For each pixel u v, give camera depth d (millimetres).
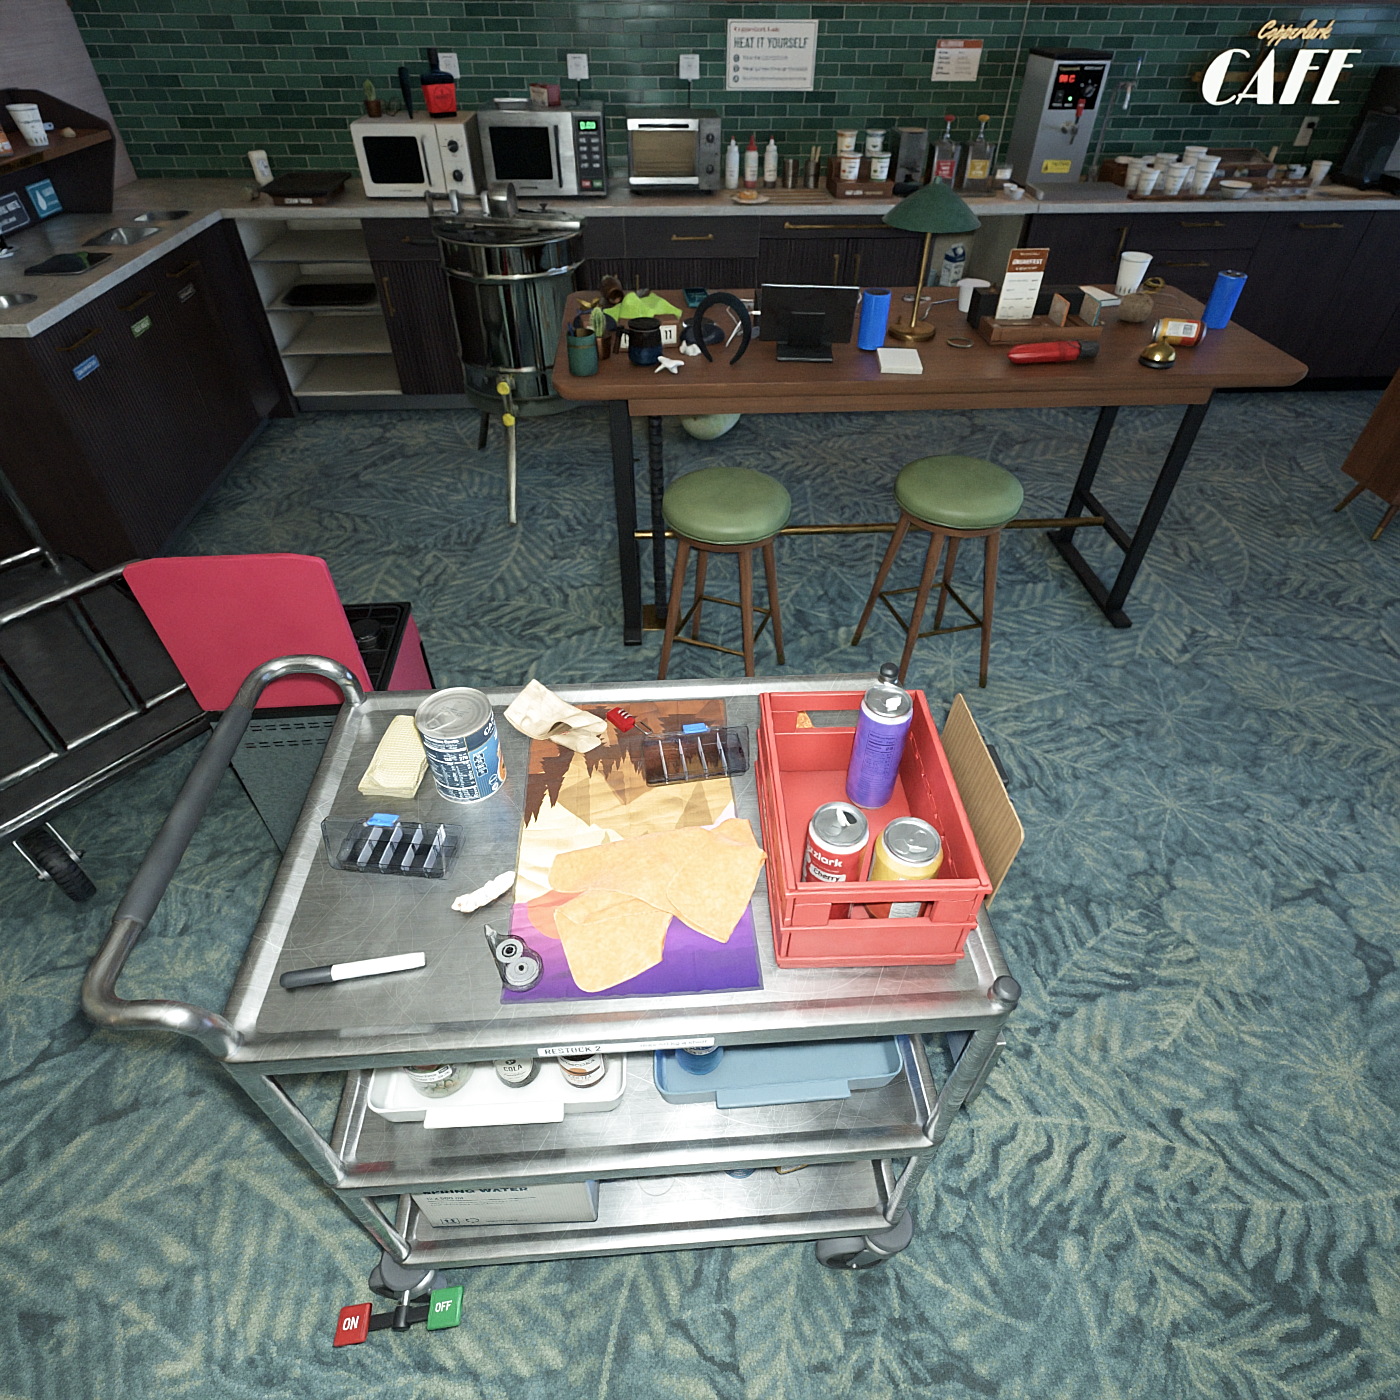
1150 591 2964
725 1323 1359
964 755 987
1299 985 1820
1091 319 2266
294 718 1670
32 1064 1668
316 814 972
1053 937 1904
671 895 872
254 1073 766
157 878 810
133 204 3421
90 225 3148
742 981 823
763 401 2198
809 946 805
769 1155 1013
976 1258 1431
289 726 1683
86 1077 1650
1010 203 3581
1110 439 3917
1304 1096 1641
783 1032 784
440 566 3050
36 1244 1436
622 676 2588
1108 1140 1576
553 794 1005
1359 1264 1430
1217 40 3745
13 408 2455
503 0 3483
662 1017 787
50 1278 1400
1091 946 1887
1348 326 4079
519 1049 770
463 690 983
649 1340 1342
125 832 2111
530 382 3067
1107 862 2065
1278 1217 1482
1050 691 2551
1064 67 3479
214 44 3516
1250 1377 1314
